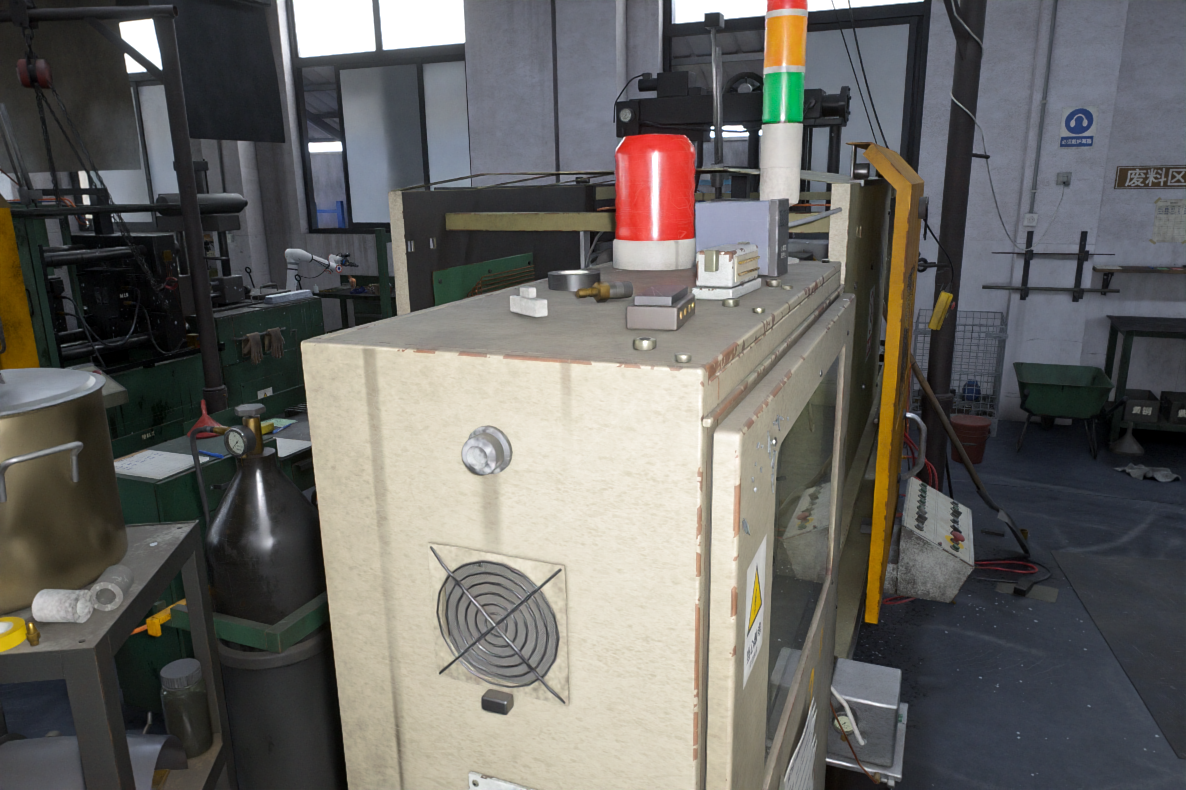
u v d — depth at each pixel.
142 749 1.303
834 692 1.460
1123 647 3.324
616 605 0.630
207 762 1.453
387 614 0.722
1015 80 6.087
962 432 5.427
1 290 3.781
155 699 3.010
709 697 0.632
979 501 4.844
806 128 3.878
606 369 0.586
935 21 6.189
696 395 0.565
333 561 0.731
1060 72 5.763
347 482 0.703
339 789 1.723
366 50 8.232
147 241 4.857
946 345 3.974
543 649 0.667
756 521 0.652
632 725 0.651
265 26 5.793
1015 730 2.847
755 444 0.622
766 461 0.670
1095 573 3.942
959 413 6.132
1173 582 3.843
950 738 2.812
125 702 3.084
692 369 0.563
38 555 1.137
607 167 7.159
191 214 4.539
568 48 7.039
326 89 9.442
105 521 1.227
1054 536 4.360
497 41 7.263
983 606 3.667
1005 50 6.066
